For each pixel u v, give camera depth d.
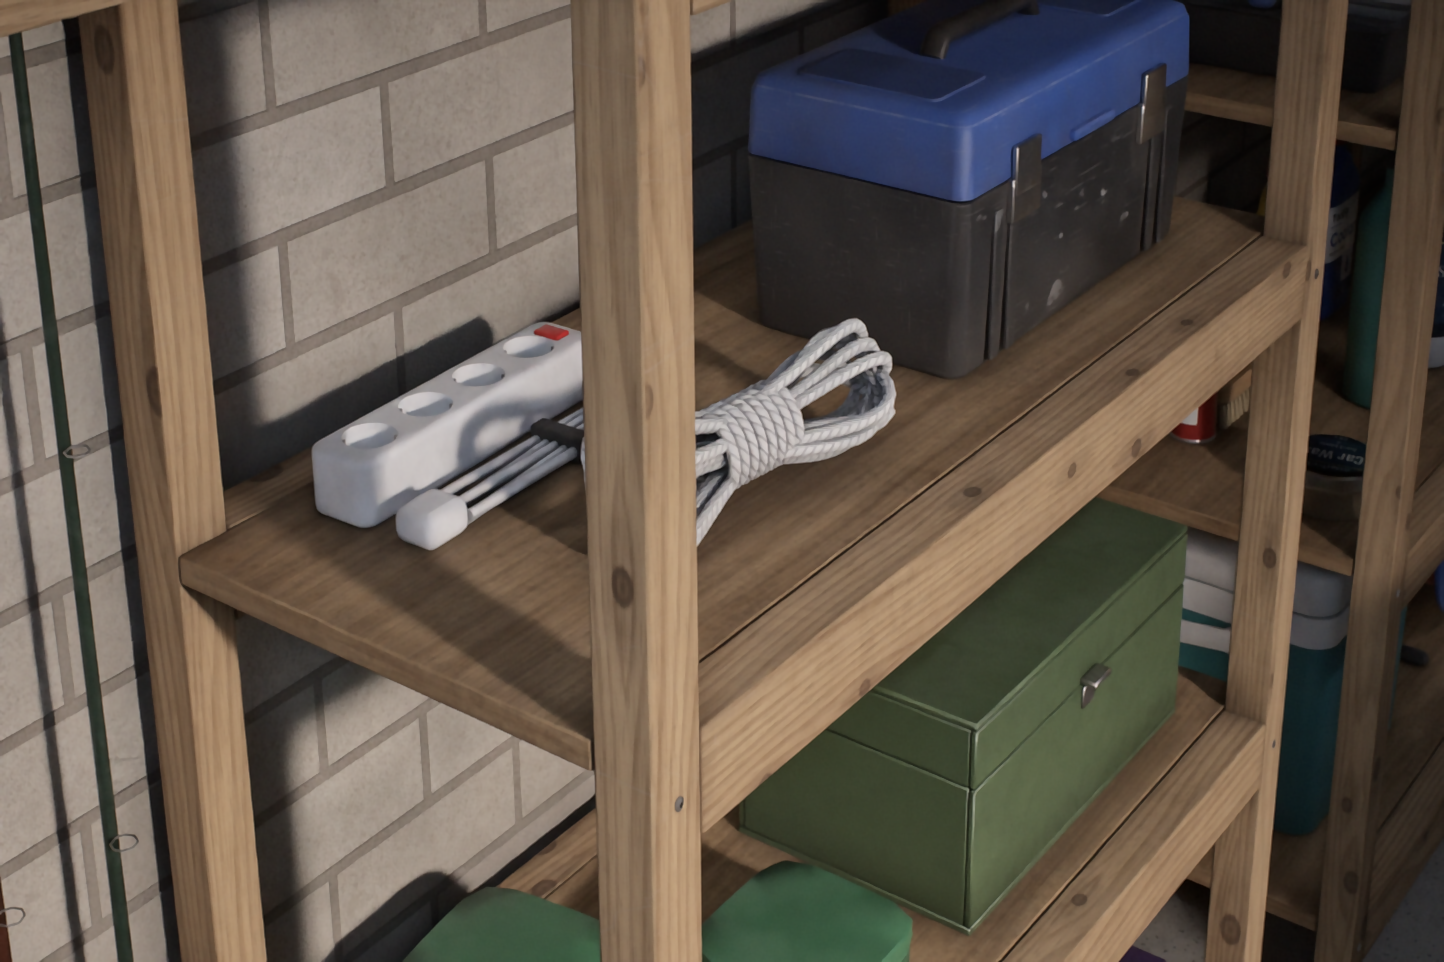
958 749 1.721
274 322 1.527
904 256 1.624
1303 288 1.894
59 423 1.297
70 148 1.353
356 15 1.534
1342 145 2.865
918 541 1.411
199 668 1.442
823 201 1.655
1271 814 2.112
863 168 1.622
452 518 1.411
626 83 1.058
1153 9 1.818
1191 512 2.431
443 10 1.607
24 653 1.401
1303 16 1.831
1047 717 1.818
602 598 1.169
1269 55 2.328
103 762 1.377
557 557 1.398
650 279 1.092
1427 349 2.242
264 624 1.577
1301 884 2.530
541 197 1.743
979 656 1.795
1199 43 2.374
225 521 1.437
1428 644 3.005
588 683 1.262
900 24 1.786
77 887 1.477
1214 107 2.278
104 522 1.434
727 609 1.336
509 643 1.303
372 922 1.745
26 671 1.405
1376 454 2.273
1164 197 1.864
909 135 1.590
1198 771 1.975
